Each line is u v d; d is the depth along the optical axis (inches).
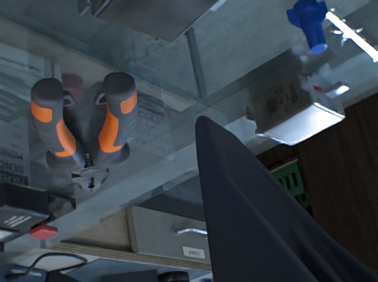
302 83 16.09
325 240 5.51
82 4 11.77
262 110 17.30
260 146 109.99
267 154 111.75
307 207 117.34
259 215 4.38
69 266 46.51
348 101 99.99
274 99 17.08
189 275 55.41
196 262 54.61
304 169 104.28
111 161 17.73
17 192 19.74
